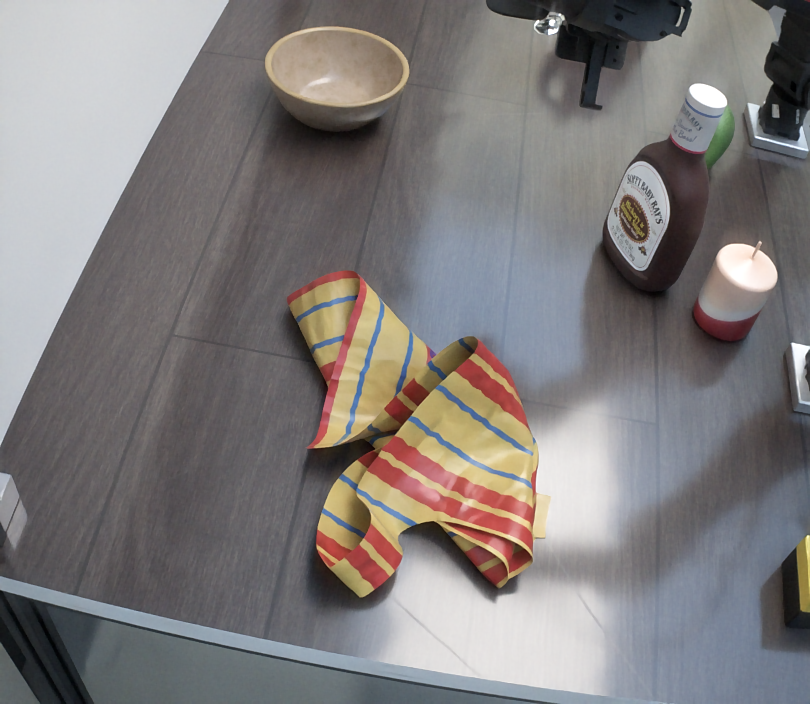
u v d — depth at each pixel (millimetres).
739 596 833
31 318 876
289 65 1202
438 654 773
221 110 1190
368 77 1228
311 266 1034
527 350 992
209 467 863
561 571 834
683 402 971
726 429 954
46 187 850
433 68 1296
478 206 1124
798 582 811
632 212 1025
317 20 1346
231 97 1209
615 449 924
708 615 818
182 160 1122
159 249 1026
